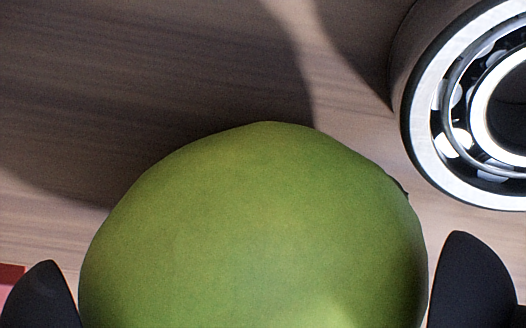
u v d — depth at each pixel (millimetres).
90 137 290
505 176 291
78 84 280
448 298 245
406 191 312
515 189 294
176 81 283
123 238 260
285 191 254
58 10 267
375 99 292
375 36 281
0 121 284
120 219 264
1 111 282
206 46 277
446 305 244
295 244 251
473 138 280
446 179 287
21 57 274
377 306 258
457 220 320
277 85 286
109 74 279
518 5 259
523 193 293
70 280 748
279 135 266
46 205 301
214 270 248
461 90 276
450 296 245
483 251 256
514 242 327
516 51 266
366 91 291
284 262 249
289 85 287
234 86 285
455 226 321
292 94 289
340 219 256
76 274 746
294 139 266
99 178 298
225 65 281
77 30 271
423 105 272
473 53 268
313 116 293
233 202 253
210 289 248
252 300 248
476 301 247
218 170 258
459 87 275
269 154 260
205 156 262
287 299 249
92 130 289
